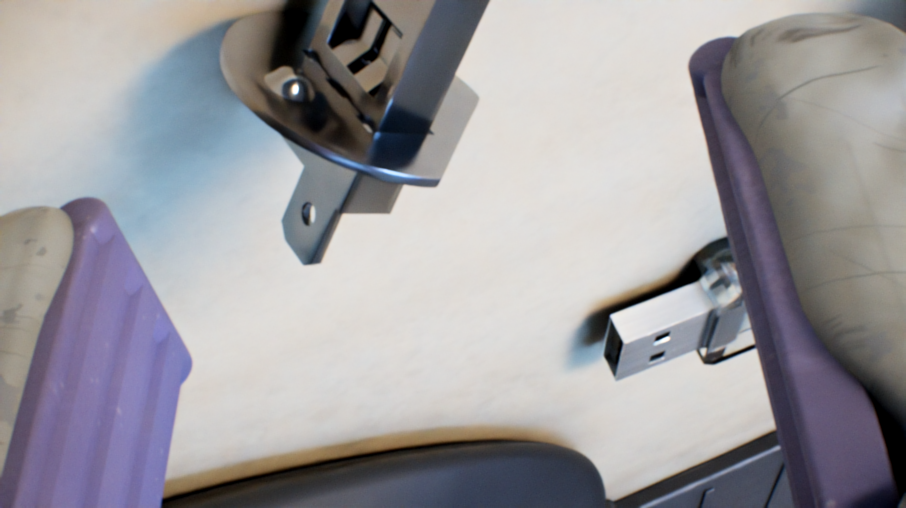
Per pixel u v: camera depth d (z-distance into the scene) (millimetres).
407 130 124
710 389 260
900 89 83
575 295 206
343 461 216
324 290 178
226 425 196
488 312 200
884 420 69
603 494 250
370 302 185
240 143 147
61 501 83
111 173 143
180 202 151
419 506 215
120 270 97
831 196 78
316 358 191
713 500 303
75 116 133
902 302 71
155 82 134
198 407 189
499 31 149
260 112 118
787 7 167
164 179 147
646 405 253
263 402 195
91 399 89
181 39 131
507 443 233
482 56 151
